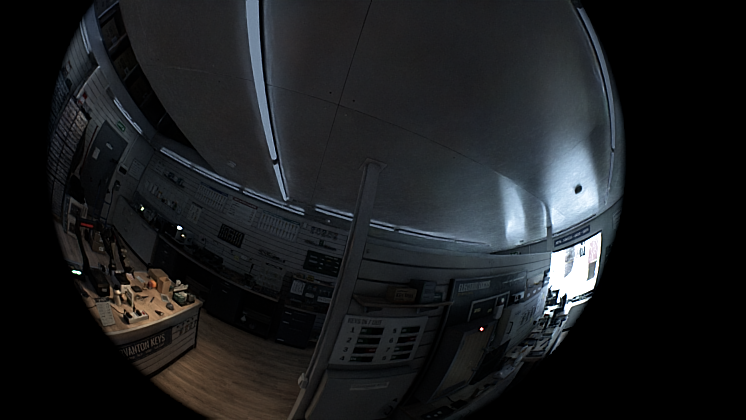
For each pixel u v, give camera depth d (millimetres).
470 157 730
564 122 300
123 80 1259
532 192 761
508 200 948
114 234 510
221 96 822
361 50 480
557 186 586
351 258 751
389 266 757
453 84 472
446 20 315
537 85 300
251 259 2802
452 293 674
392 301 576
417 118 649
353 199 1651
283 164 1371
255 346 1436
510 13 194
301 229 3276
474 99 481
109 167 1615
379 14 367
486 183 863
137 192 2568
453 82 466
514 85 359
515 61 297
